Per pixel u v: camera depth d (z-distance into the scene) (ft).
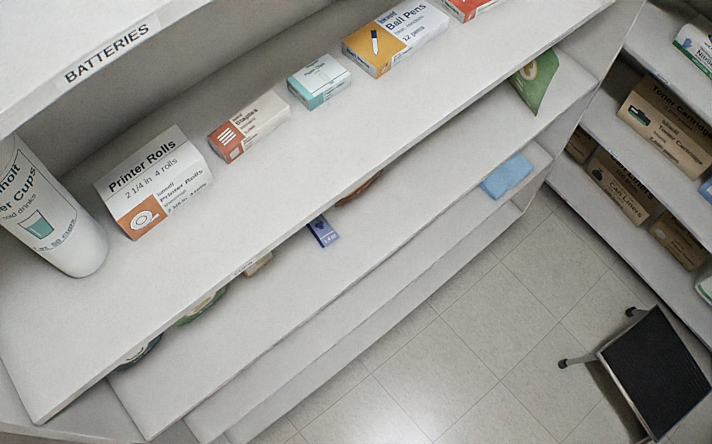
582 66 4.051
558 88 3.939
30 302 1.876
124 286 1.924
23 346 1.795
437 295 6.015
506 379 5.599
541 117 3.810
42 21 0.890
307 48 2.449
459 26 2.536
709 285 5.489
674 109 4.873
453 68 2.412
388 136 2.237
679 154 4.971
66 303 1.883
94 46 0.857
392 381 5.583
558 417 5.404
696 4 4.449
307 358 4.227
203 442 3.892
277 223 2.055
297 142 2.217
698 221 4.832
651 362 4.925
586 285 6.083
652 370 4.888
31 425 1.651
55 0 0.917
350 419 5.395
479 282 6.089
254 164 2.167
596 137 5.252
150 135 2.226
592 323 5.877
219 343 3.050
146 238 2.014
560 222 6.441
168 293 1.919
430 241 4.695
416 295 5.747
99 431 2.244
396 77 2.379
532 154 5.115
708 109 3.929
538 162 5.076
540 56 3.360
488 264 6.187
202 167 1.999
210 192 2.108
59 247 1.670
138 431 2.778
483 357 5.707
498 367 5.658
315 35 2.487
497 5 2.606
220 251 1.999
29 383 1.733
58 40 0.865
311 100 2.223
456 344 5.770
